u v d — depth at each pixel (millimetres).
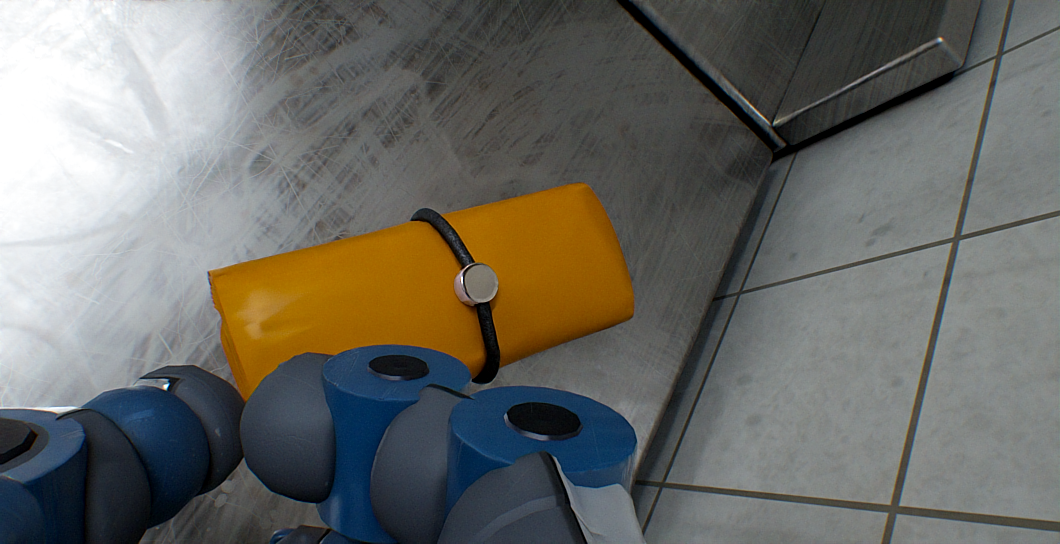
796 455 222
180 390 115
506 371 249
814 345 248
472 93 269
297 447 87
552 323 223
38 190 193
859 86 303
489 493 67
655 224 298
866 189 283
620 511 69
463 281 197
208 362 204
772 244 316
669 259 297
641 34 320
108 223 200
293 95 235
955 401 187
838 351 236
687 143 318
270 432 88
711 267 307
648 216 297
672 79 323
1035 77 243
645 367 278
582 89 296
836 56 336
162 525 189
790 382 246
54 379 185
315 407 88
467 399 84
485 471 71
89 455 93
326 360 96
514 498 64
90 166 201
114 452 96
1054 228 197
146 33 217
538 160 276
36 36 202
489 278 201
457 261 206
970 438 177
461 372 96
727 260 314
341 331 182
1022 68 252
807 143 350
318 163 233
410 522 79
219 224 214
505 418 80
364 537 89
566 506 61
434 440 80
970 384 187
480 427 77
